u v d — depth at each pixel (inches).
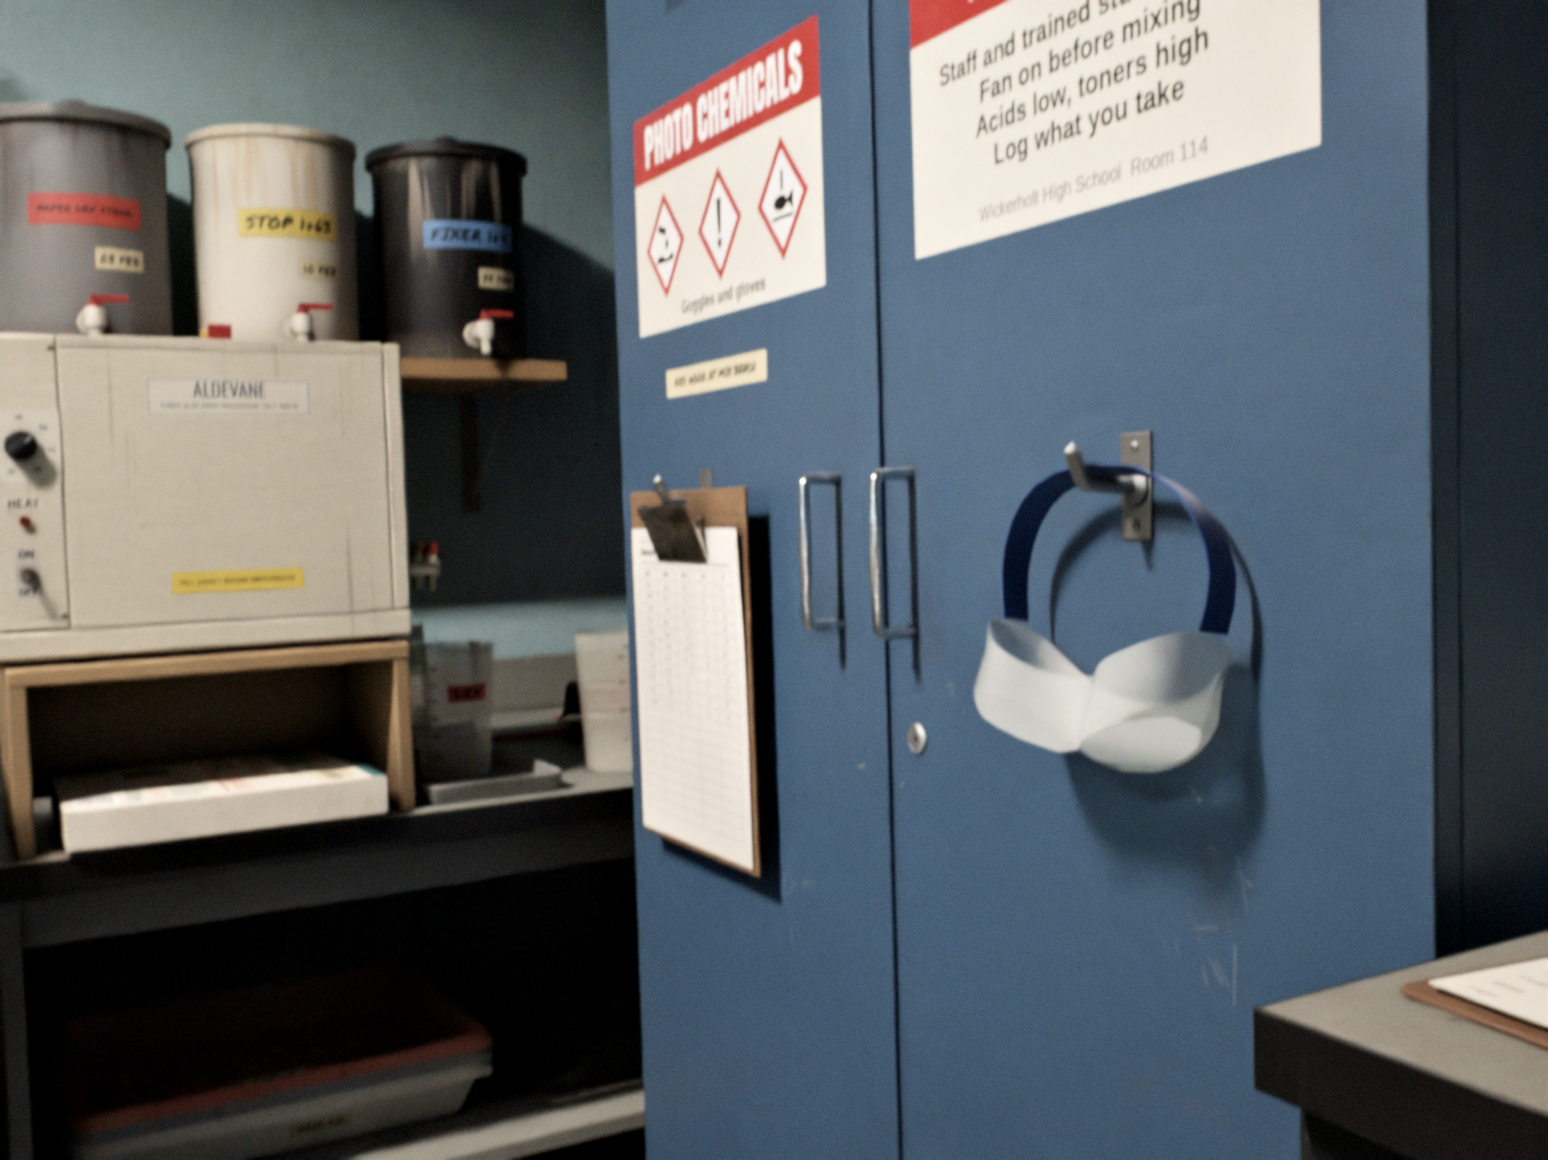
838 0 42.26
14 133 67.60
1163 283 31.62
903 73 39.64
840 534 43.62
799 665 46.13
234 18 79.82
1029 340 35.61
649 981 57.65
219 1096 59.70
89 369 53.18
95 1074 68.12
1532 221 27.37
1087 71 33.33
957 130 37.65
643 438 55.58
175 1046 70.86
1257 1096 30.44
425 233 76.59
